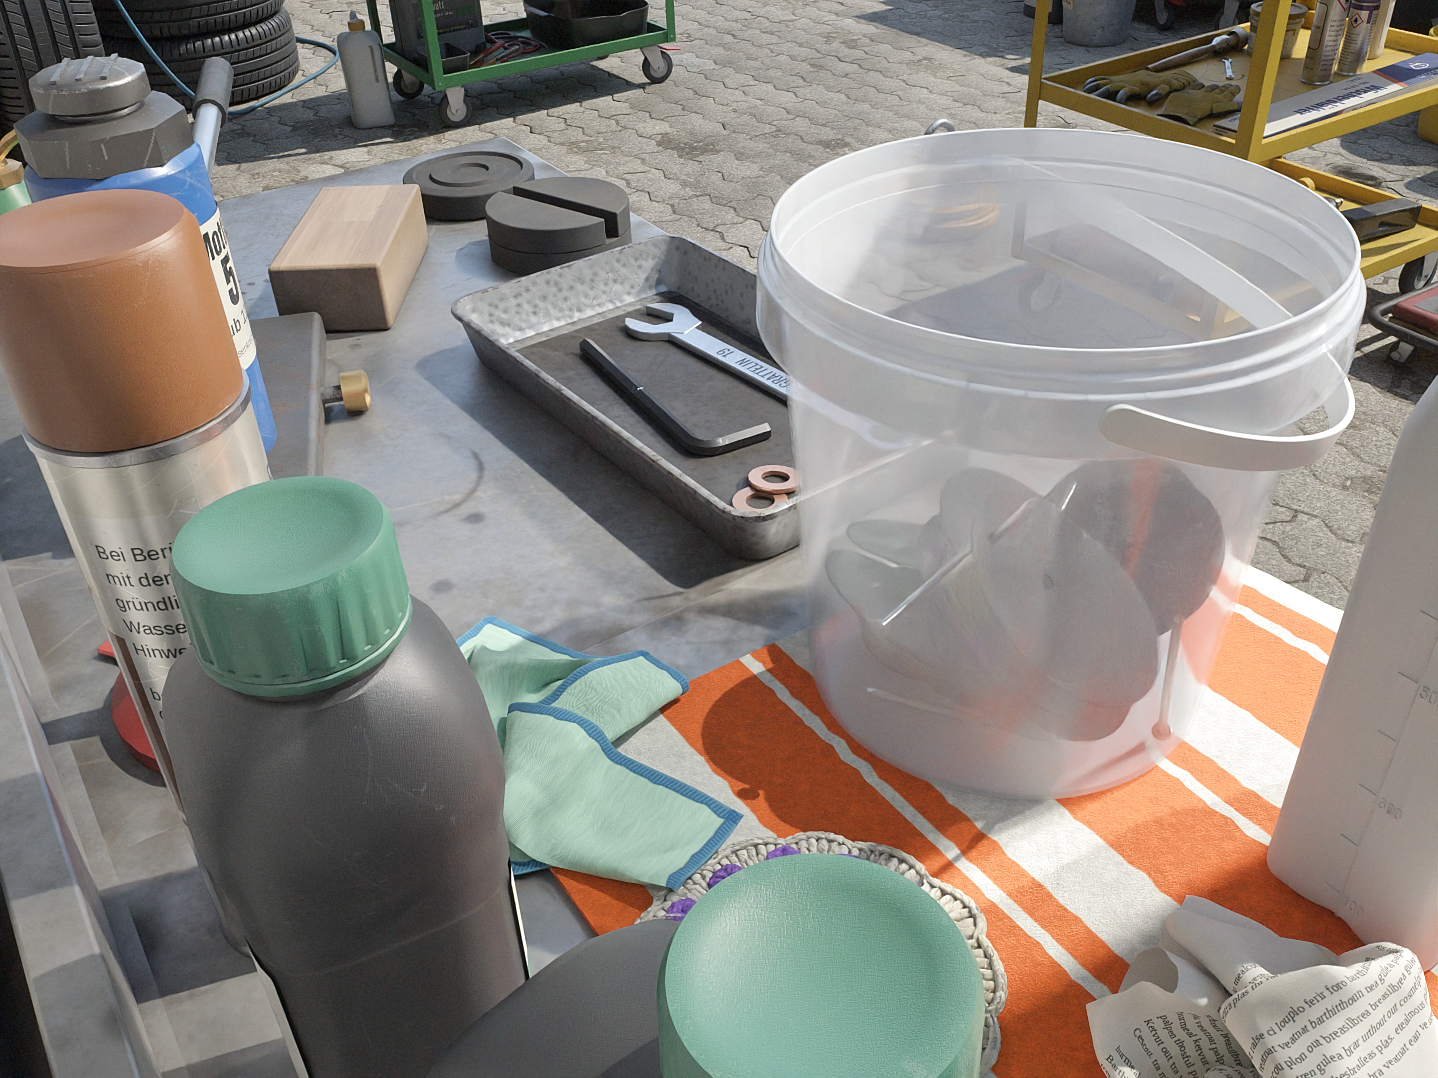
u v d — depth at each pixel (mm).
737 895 165
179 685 260
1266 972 369
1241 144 2113
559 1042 200
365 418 739
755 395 740
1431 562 353
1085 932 436
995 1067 397
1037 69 2420
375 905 261
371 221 859
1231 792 484
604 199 909
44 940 377
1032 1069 396
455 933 279
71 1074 342
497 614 590
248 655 226
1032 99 2456
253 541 233
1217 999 377
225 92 896
